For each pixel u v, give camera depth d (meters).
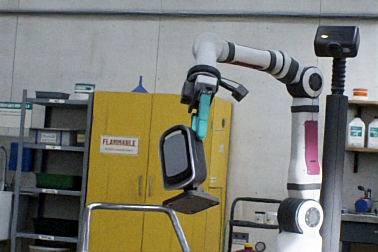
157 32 6.805
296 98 2.027
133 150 6.302
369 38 6.298
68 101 6.537
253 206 6.477
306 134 2.001
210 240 6.238
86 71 6.968
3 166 7.132
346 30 2.052
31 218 6.630
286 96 6.458
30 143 6.668
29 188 6.587
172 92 6.734
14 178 7.093
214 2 6.679
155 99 6.277
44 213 6.997
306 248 1.968
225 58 1.880
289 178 2.017
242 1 6.612
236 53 1.888
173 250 6.158
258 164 6.488
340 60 2.095
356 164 6.255
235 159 6.544
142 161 6.275
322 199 2.082
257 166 6.489
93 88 6.628
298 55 6.451
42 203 6.996
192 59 6.702
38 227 6.596
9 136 7.133
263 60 1.930
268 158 6.468
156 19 6.815
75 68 7.000
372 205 6.062
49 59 7.076
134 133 6.309
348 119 6.305
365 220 5.529
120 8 6.915
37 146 6.591
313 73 1.997
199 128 1.700
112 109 6.374
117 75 6.883
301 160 1.999
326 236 2.067
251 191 6.490
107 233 6.320
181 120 6.206
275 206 6.427
